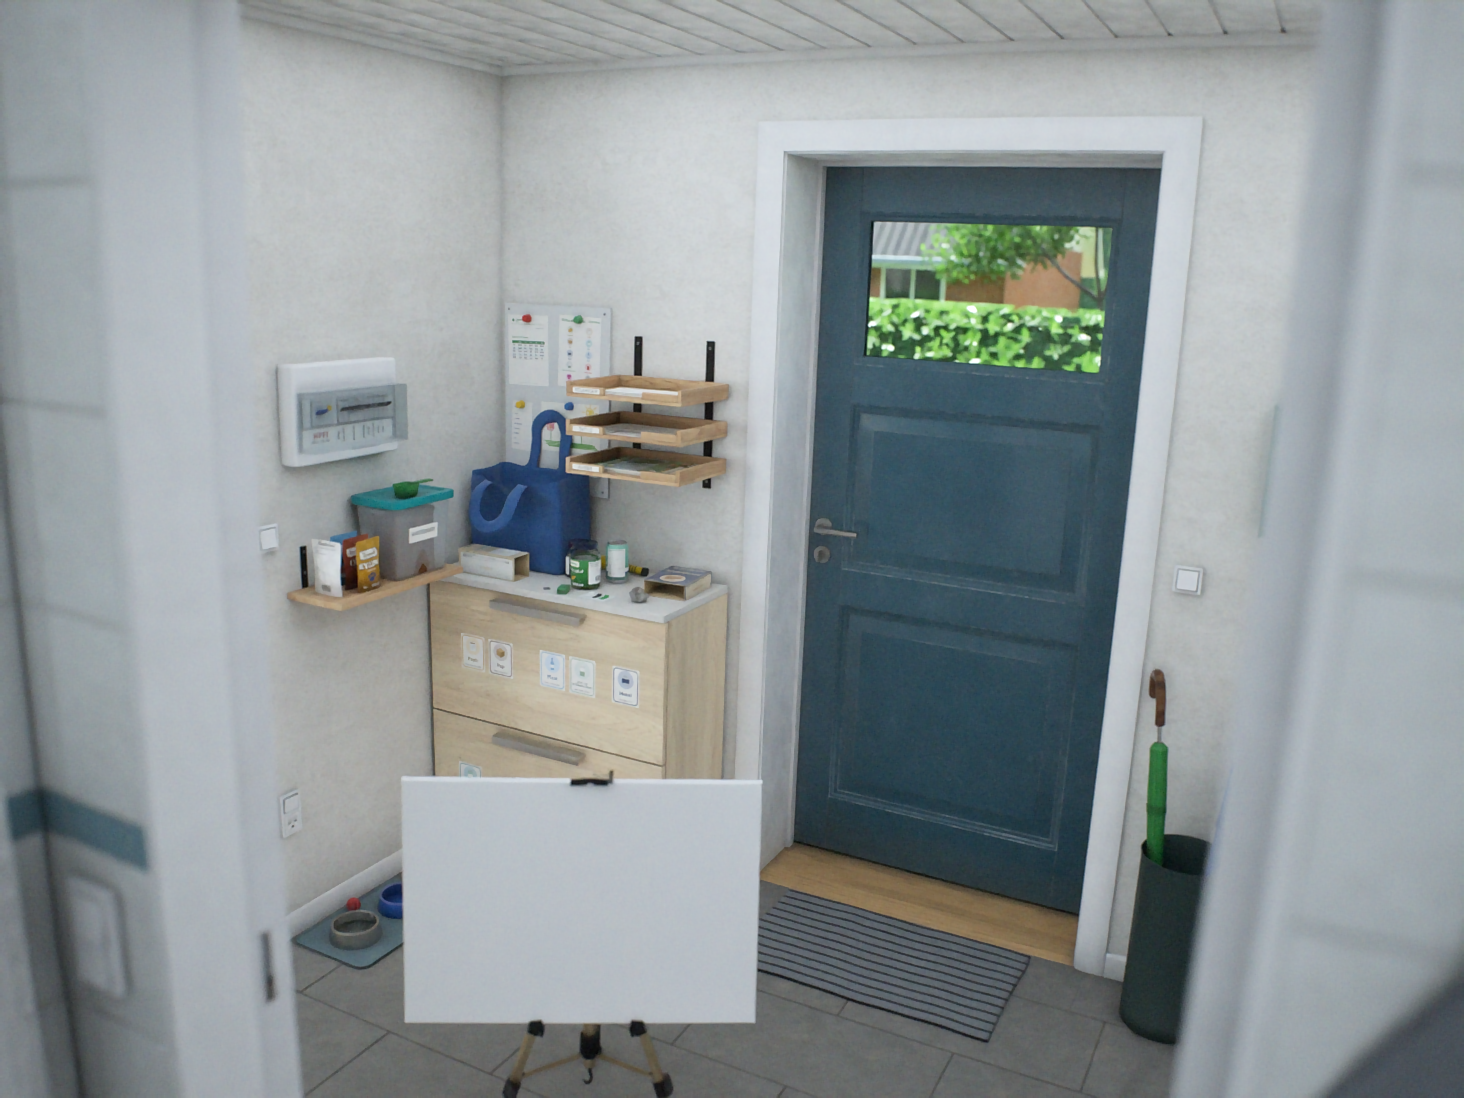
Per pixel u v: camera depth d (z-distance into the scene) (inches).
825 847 145.53
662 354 131.94
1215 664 110.98
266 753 49.41
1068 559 125.53
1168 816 115.72
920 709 136.35
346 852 129.13
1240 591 108.73
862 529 135.71
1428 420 22.31
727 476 131.10
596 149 130.86
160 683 42.97
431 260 128.83
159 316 40.89
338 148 114.72
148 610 42.11
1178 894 107.18
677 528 135.31
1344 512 23.30
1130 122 104.90
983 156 115.23
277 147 108.12
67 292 40.04
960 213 123.46
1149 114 104.55
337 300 117.48
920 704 136.23
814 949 124.83
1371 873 24.32
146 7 38.62
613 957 91.69
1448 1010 23.50
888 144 115.44
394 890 131.46
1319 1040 25.43
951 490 129.75
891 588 135.05
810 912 132.04
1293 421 27.77
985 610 130.43
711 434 126.55
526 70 132.41
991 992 117.92
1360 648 23.66
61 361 40.88
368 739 130.06
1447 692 23.05
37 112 39.12
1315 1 86.08
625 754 126.65
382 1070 103.18
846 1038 110.43
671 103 125.67
